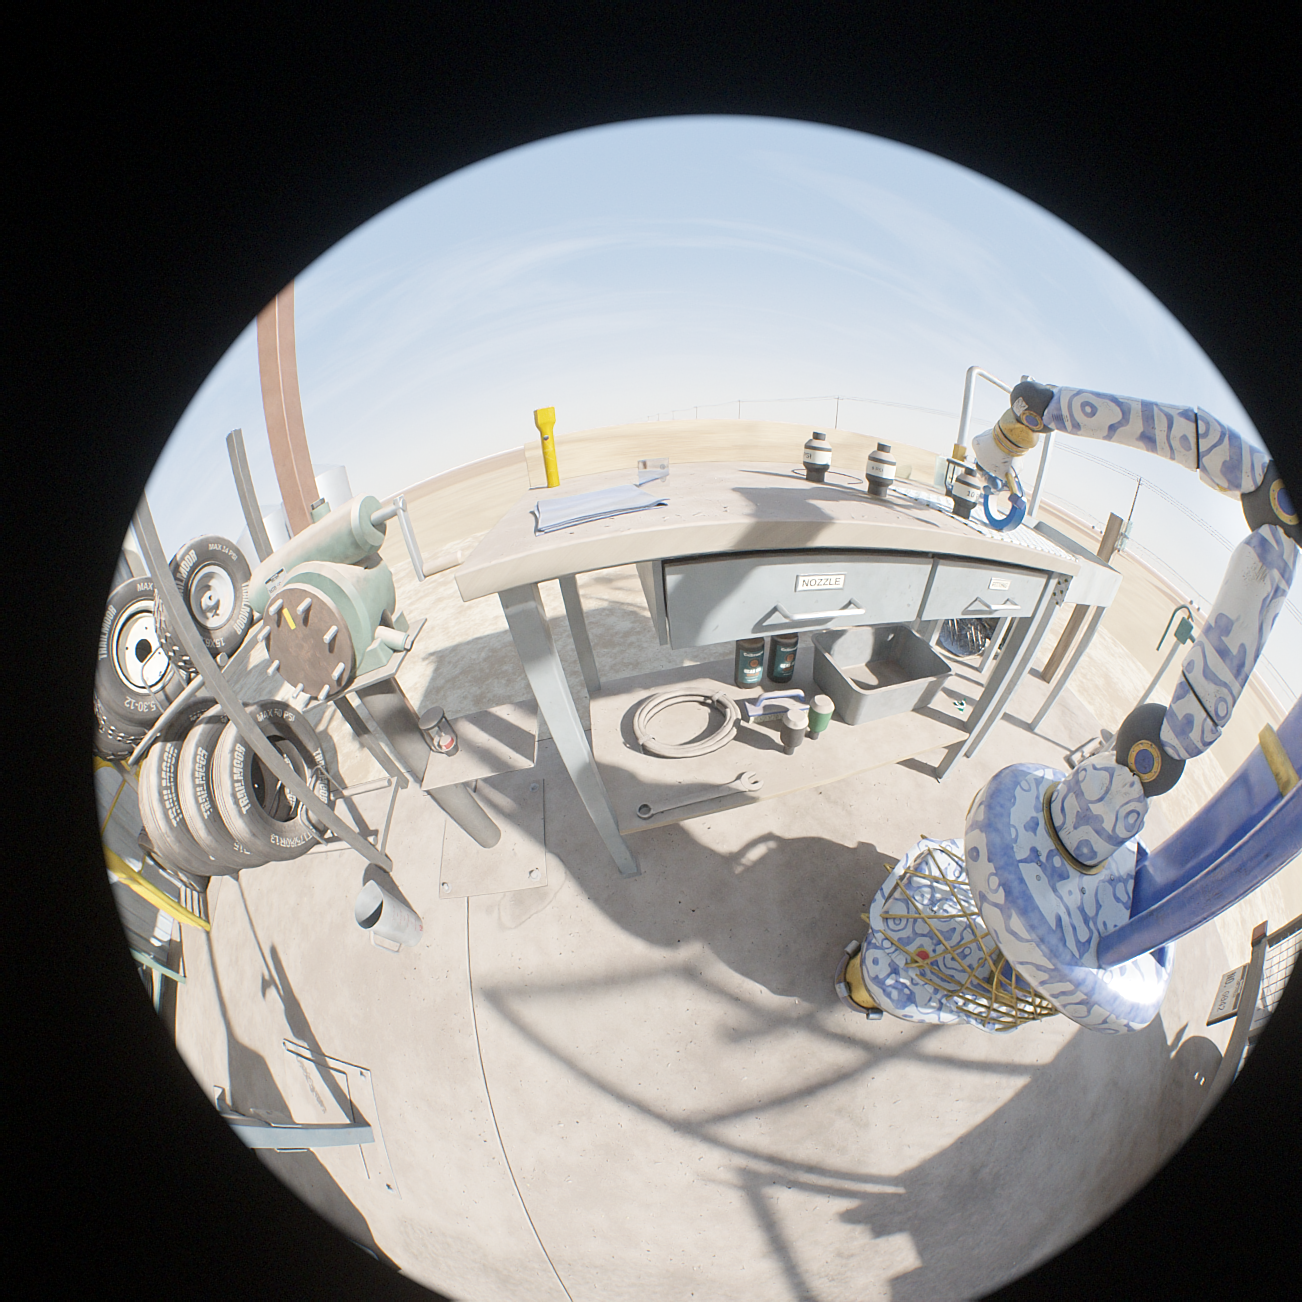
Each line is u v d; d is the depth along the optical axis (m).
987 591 0.595
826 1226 0.277
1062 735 1.369
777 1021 0.730
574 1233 0.239
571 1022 0.709
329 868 0.872
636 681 1.185
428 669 1.710
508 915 0.893
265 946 0.529
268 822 0.577
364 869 0.907
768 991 0.787
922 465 0.868
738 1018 0.740
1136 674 1.912
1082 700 1.576
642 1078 0.622
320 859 0.886
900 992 0.557
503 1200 0.270
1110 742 1.115
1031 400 0.187
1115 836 0.253
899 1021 0.694
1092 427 0.144
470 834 0.953
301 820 0.712
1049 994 0.253
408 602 2.452
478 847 1.022
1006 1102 0.431
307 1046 0.362
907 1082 0.567
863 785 1.213
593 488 0.558
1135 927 0.179
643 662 1.668
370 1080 0.402
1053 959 0.250
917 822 1.106
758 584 0.481
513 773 1.239
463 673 1.662
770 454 0.793
